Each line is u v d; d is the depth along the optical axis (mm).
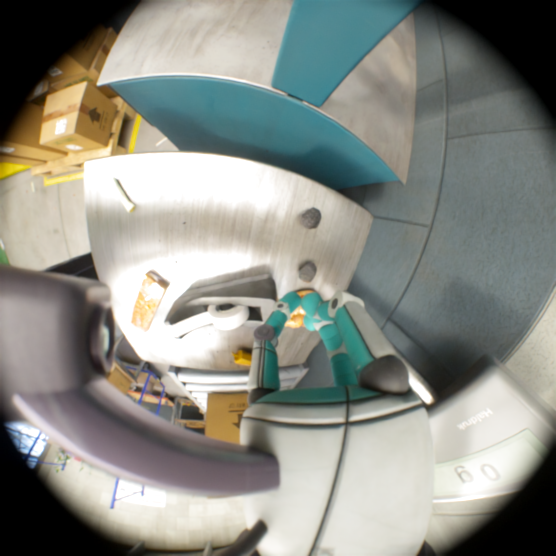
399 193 211
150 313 150
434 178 124
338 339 83
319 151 204
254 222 158
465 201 82
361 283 336
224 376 329
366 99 84
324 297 255
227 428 249
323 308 77
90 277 170
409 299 201
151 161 76
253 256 179
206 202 128
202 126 136
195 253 152
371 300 298
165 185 99
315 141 173
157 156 77
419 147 128
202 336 216
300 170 328
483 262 70
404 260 217
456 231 109
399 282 227
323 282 237
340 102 89
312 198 163
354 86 70
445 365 103
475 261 82
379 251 283
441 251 139
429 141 102
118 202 78
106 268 101
